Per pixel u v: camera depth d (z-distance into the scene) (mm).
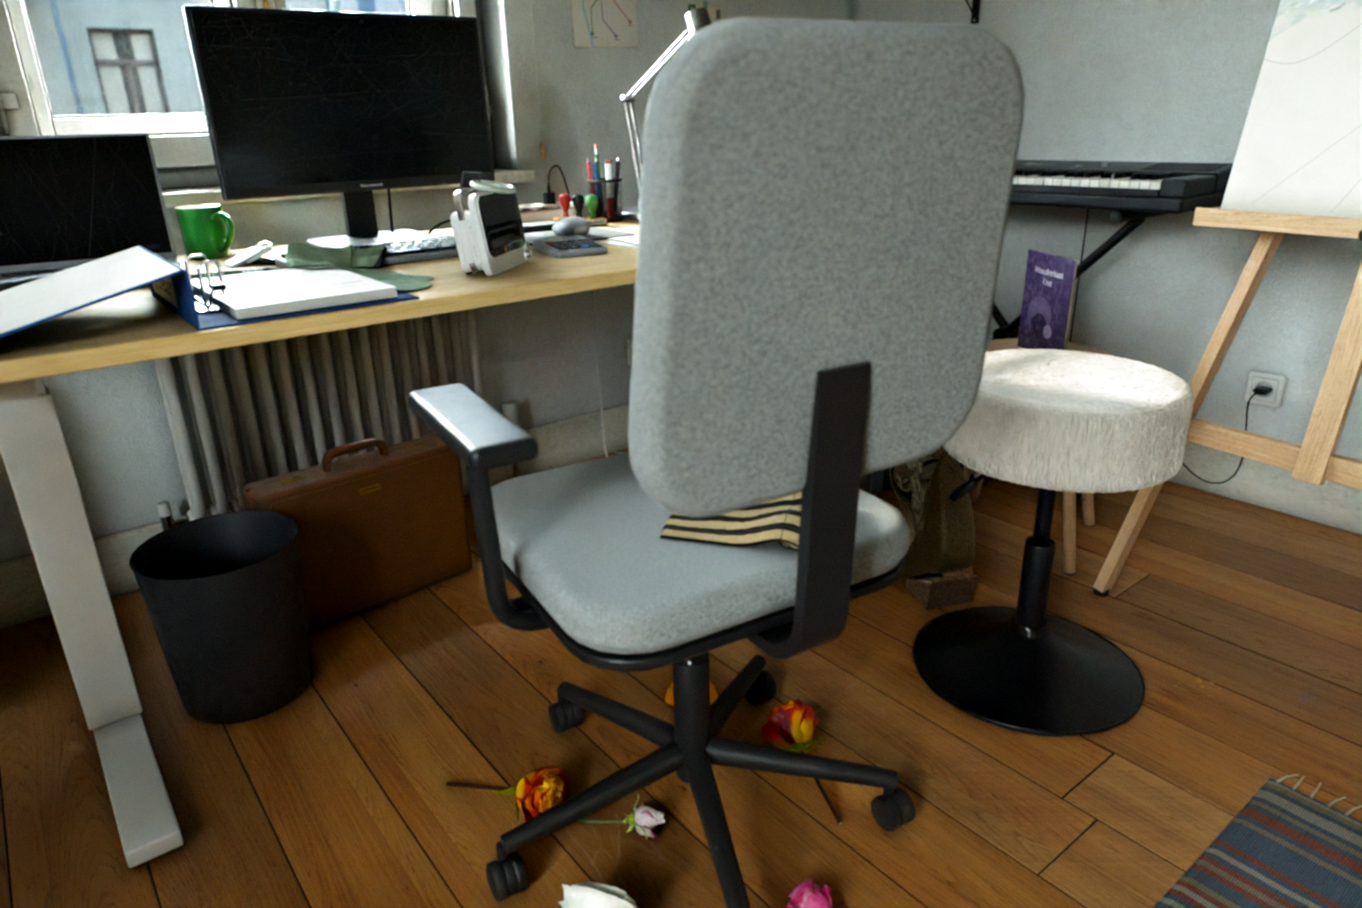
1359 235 1379
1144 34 2212
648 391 727
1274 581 1895
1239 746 1413
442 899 1174
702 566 980
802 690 1579
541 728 1499
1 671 1700
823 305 772
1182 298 2289
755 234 706
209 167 1969
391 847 1261
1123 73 2273
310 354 2103
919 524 1805
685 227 671
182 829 1304
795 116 681
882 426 874
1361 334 1445
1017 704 1493
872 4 2812
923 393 886
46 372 983
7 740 1506
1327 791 1317
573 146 2386
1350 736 1429
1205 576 1923
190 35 1491
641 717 1334
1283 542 2061
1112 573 1828
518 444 838
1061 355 1534
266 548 1661
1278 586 1875
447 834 1281
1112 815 1282
